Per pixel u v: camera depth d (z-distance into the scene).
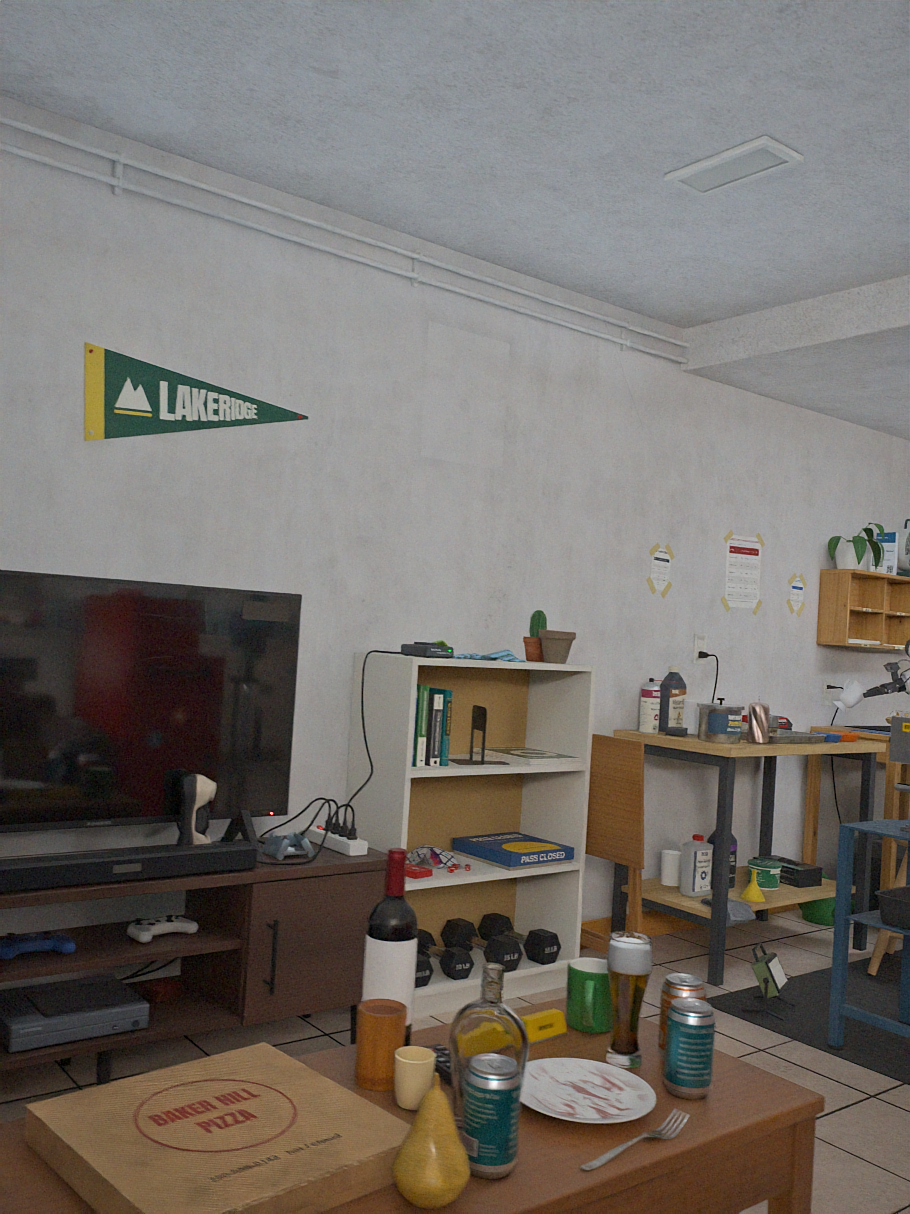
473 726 3.135
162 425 2.684
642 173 2.635
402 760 2.819
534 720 3.410
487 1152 1.205
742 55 2.086
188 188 2.717
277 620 2.645
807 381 3.934
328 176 2.767
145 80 2.329
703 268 3.266
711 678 4.033
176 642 2.485
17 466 2.473
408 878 2.878
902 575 4.661
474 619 3.319
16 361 2.467
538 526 3.477
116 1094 1.274
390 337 3.106
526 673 3.435
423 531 3.192
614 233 3.031
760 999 3.203
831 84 2.171
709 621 4.020
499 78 2.228
